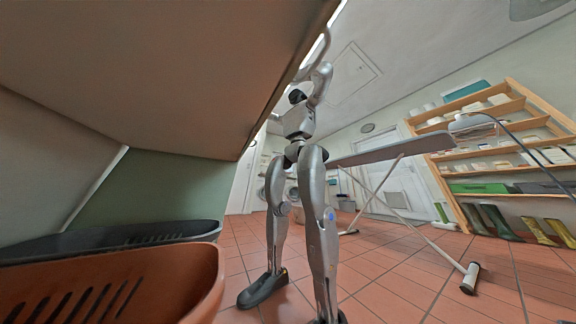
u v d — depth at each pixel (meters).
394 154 0.883
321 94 0.526
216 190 0.644
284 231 0.496
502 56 1.388
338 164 1.224
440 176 1.519
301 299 0.378
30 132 0.279
